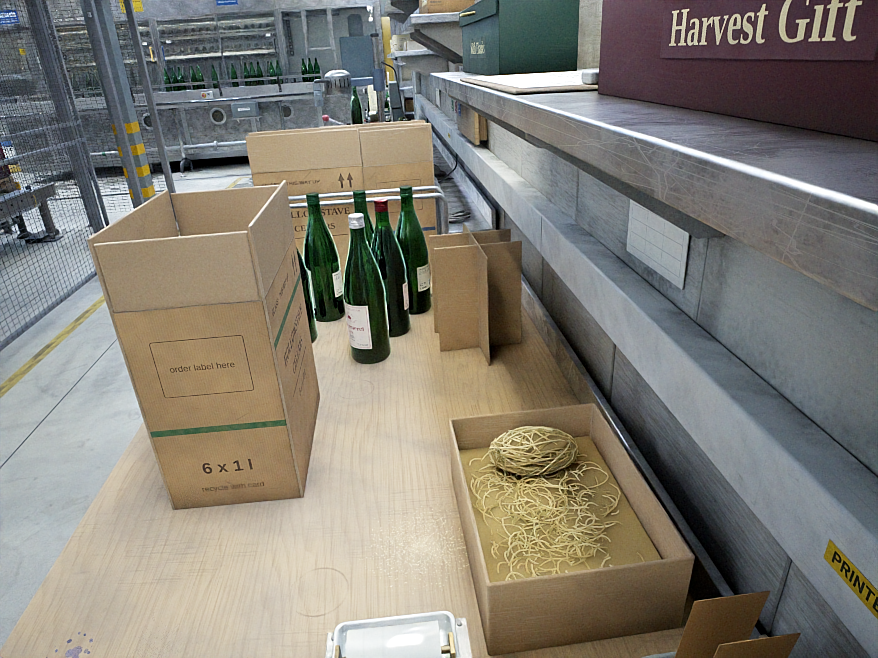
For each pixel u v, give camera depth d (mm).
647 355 687
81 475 2219
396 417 1052
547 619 608
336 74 2467
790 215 145
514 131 1160
